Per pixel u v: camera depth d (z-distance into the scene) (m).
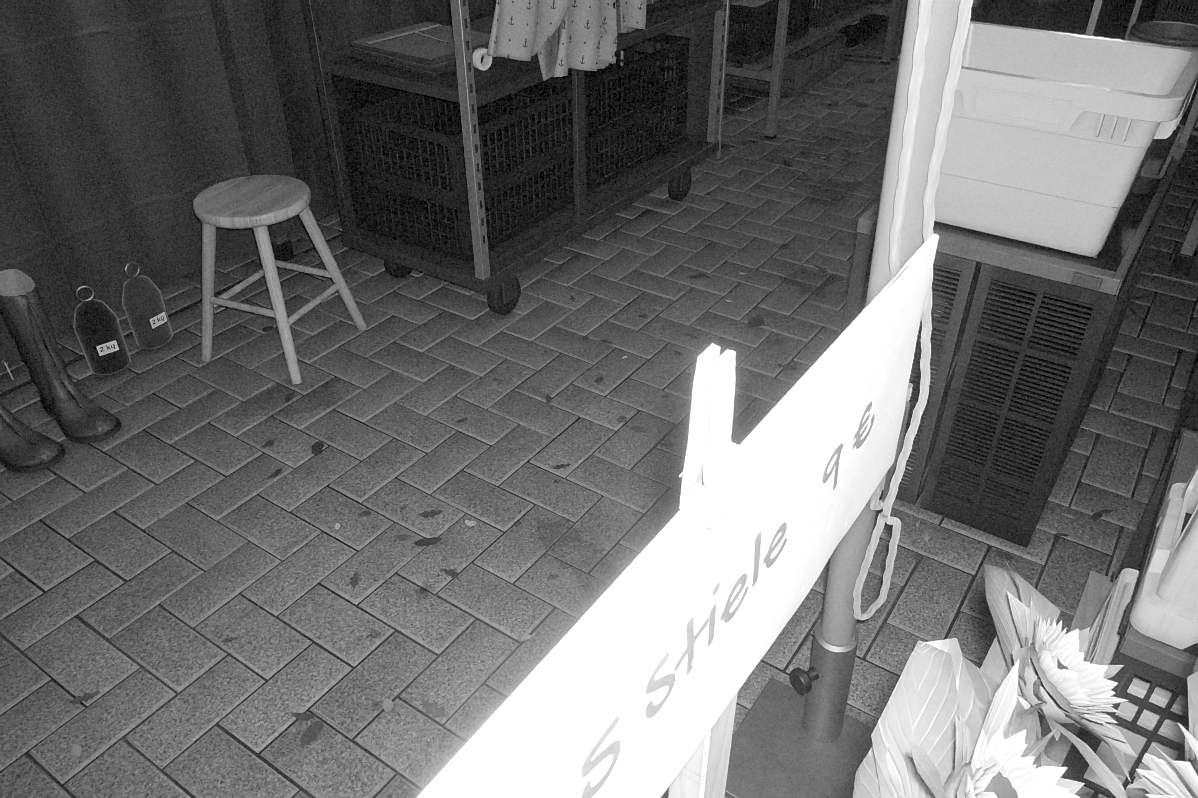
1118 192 1.567
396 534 1.999
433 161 2.760
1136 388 2.434
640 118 3.143
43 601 1.849
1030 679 0.514
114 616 1.816
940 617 1.796
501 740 0.264
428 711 1.626
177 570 1.917
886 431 0.568
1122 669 1.233
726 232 3.240
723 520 0.366
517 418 2.342
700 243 3.171
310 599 1.848
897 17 4.828
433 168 3.022
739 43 3.883
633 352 2.600
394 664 1.714
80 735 1.594
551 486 2.125
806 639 1.759
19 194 2.376
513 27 2.248
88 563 1.940
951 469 1.966
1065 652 0.538
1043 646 0.528
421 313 2.786
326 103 2.559
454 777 0.248
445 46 2.504
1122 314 2.371
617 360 2.562
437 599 1.845
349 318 2.765
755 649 0.470
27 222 2.413
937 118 0.846
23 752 1.571
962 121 1.646
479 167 2.372
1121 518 2.022
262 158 2.846
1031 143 1.600
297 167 3.059
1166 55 1.685
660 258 3.076
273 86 2.882
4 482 2.153
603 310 2.793
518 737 0.273
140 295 2.525
